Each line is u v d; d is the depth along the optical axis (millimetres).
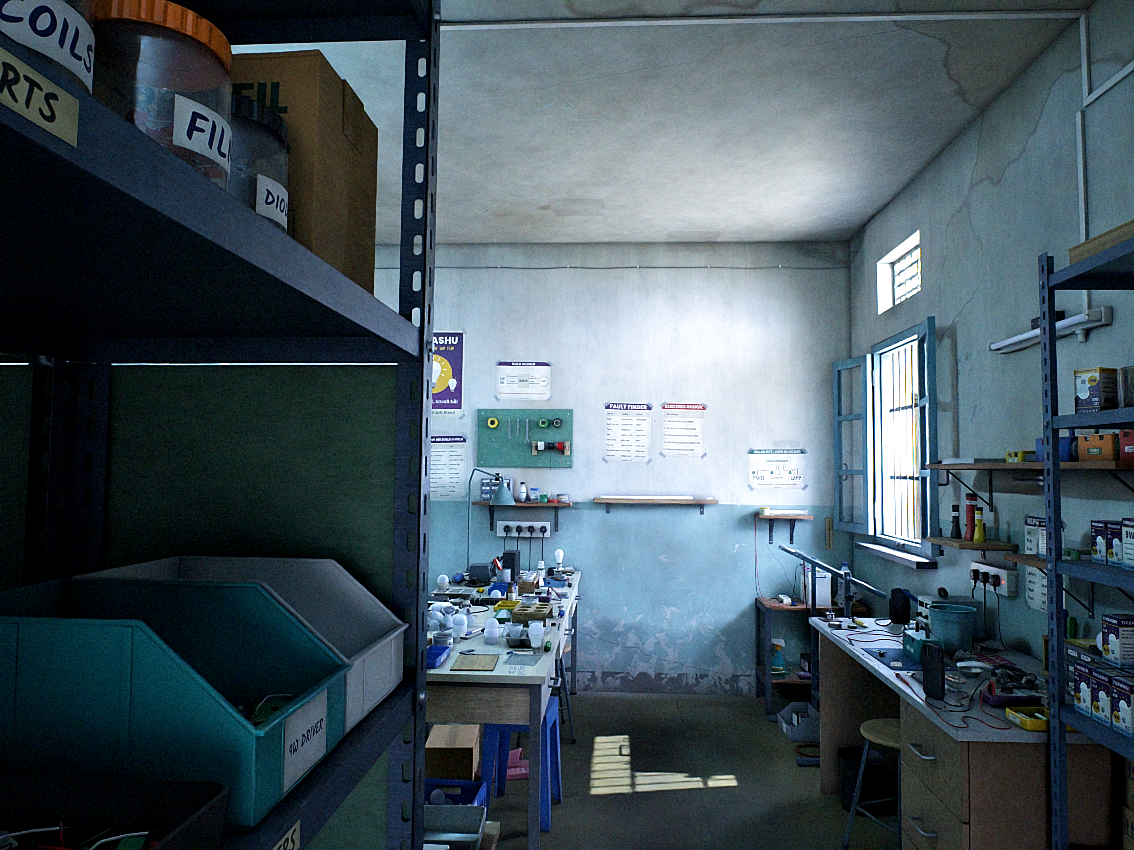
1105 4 2270
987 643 2848
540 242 4899
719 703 4509
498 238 4822
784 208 4213
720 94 2936
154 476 816
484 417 4857
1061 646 1859
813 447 4738
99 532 809
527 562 4798
